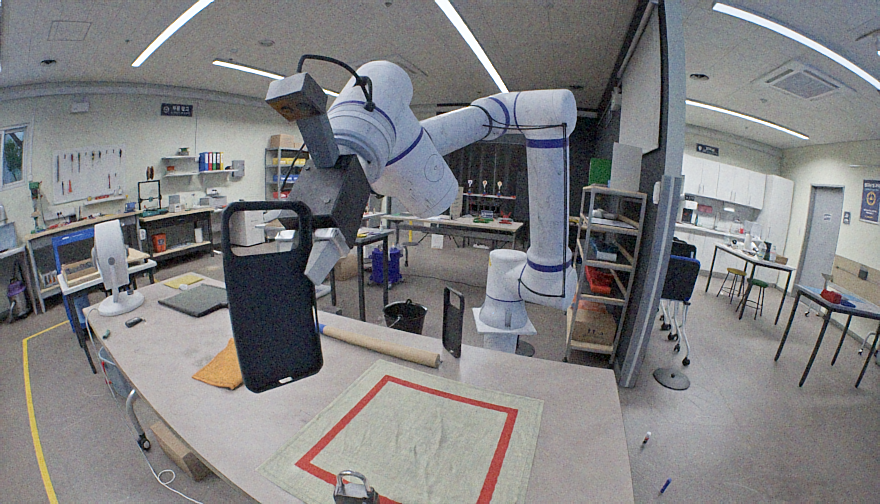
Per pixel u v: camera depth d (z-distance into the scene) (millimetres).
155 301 857
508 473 431
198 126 3748
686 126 4701
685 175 4639
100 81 1852
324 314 943
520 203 1982
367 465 425
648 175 1752
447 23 2552
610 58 2894
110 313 675
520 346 2255
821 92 1579
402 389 627
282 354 262
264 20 2076
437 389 637
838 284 2513
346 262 3477
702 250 4708
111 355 507
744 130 3934
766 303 3469
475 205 5557
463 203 6183
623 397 1686
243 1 1649
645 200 1685
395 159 421
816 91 1624
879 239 1747
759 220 4423
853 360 1672
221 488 858
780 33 1212
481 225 3157
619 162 1773
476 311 1374
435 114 6095
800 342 2220
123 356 520
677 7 1123
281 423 480
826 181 2852
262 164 5296
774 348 2155
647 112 1703
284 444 433
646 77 1681
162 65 2283
